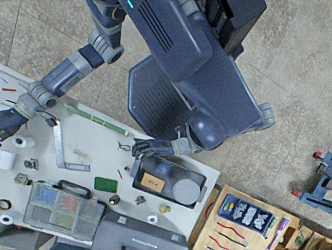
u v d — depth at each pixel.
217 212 1.227
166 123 1.460
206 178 1.159
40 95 0.841
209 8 0.574
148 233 1.070
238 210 1.238
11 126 0.845
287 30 1.633
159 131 1.468
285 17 1.600
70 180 1.055
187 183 1.114
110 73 1.487
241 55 1.623
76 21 1.357
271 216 1.280
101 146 1.033
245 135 1.839
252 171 1.968
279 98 1.794
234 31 0.554
